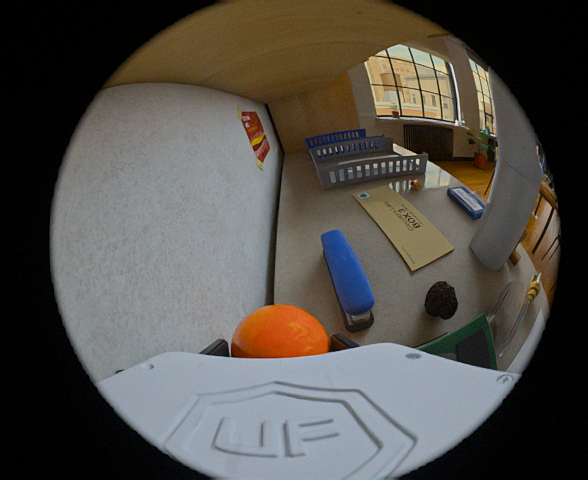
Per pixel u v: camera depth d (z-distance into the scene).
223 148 0.215
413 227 0.259
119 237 0.053
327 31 0.066
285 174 0.597
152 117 0.069
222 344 0.088
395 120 1.526
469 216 0.231
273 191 0.496
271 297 0.284
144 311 0.061
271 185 0.487
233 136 0.257
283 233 0.344
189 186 0.134
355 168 0.384
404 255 0.227
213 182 0.181
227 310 0.154
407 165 0.372
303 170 0.580
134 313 0.052
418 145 1.810
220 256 0.170
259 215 0.330
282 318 0.100
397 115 1.515
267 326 0.093
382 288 0.205
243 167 0.289
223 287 0.160
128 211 0.062
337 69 0.250
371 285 0.214
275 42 0.083
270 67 0.170
